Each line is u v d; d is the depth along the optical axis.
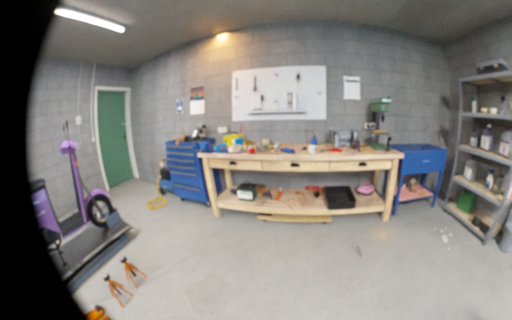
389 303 0.675
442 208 1.722
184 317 0.398
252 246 1.347
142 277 0.508
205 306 0.571
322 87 2.032
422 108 2.067
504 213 0.831
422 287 0.717
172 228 1.304
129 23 0.784
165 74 2.017
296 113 2.086
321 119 2.118
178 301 0.504
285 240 1.484
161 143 2.208
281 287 0.906
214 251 1.172
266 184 2.266
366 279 0.951
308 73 2.007
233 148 1.589
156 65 1.984
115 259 0.447
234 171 2.246
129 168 2.173
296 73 2.008
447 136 2.122
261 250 1.307
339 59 1.994
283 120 2.126
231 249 1.253
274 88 2.040
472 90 1.501
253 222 1.751
